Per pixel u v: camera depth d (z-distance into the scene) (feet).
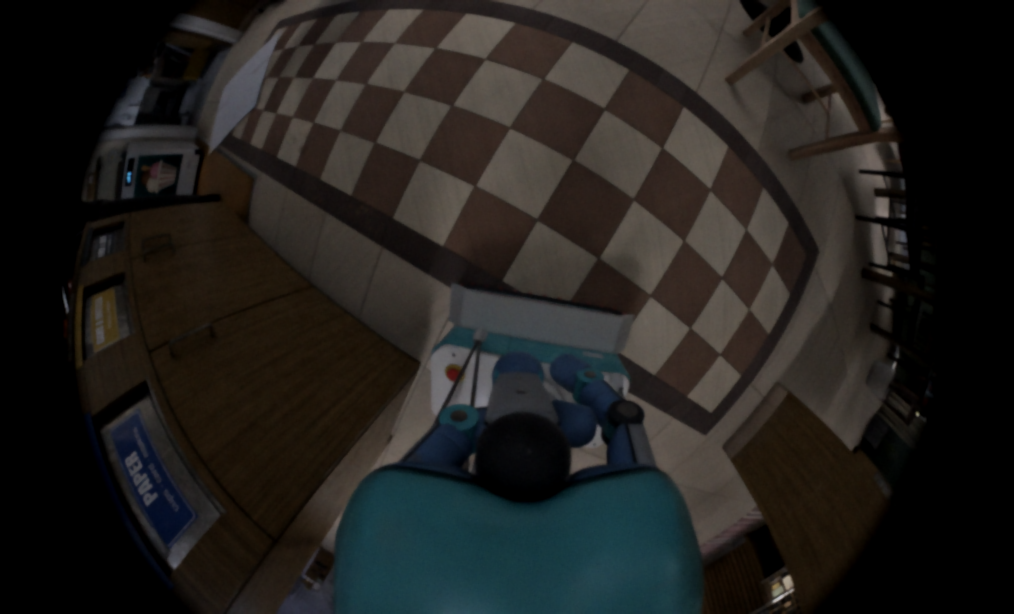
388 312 2.666
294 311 1.903
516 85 1.799
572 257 2.224
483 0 1.409
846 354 1.662
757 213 1.713
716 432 2.534
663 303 2.203
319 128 2.122
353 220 2.415
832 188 1.143
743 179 1.649
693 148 1.698
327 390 1.519
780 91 0.993
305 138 2.173
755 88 1.159
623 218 2.052
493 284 2.403
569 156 1.960
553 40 1.559
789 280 1.796
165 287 0.801
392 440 3.327
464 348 1.768
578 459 2.913
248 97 1.927
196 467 0.419
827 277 1.569
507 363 0.250
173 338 0.714
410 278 2.510
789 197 1.510
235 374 1.037
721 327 2.151
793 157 1.272
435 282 2.483
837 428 2.032
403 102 1.961
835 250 1.404
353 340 2.128
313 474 0.963
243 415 0.897
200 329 0.905
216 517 0.345
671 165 1.809
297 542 0.776
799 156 1.167
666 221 1.980
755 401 2.311
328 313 2.202
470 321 2.065
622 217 2.047
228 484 0.525
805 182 1.346
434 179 2.185
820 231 1.449
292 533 0.688
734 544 3.711
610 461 0.221
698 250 1.992
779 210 1.610
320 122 2.093
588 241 2.160
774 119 1.228
